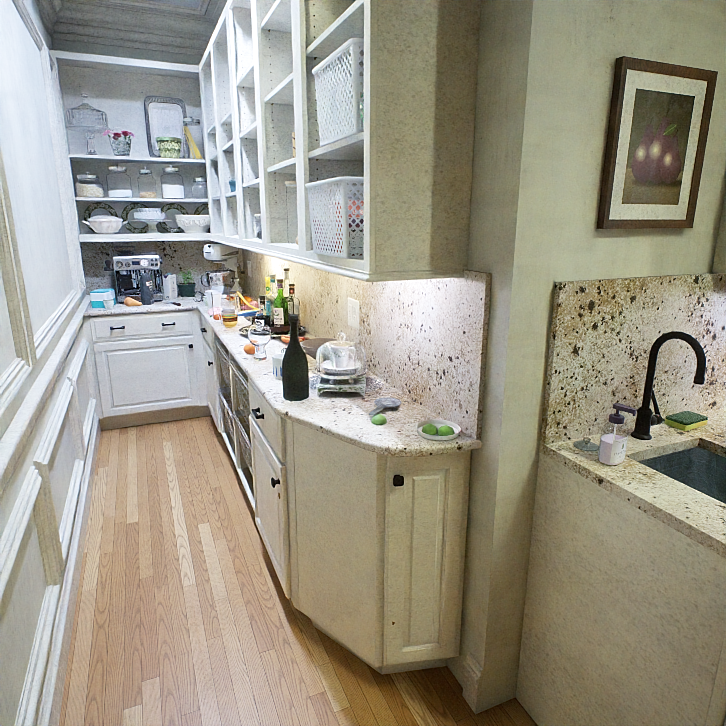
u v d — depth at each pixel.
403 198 1.371
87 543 2.563
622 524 1.259
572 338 1.426
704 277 1.579
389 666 1.822
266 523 2.235
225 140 3.389
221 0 3.584
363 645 1.740
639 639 1.247
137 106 3.977
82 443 2.836
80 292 3.511
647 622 1.221
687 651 1.132
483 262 1.429
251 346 2.456
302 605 1.946
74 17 3.659
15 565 1.436
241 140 2.861
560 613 1.493
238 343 2.691
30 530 1.637
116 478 3.205
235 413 2.941
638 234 1.460
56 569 1.800
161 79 3.996
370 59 1.252
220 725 1.642
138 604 2.157
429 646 1.709
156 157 4.087
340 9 1.754
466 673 1.705
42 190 2.579
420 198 1.390
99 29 3.755
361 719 1.662
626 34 1.285
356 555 1.675
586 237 1.389
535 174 1.278
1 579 1.228
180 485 3.121
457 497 1.576
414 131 1.339
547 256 1.352
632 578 1.248
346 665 1.863
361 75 1.833
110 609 2.129
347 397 1.877
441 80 1.335
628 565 1.255
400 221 1.383
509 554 1.563
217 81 3.266
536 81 1.217
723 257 1.578
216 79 3.261
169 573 2.346
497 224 1.358
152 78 3.972
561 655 1.507
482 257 1.431
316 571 1.843
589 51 1.255
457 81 1.353
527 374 1.422
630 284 1.463
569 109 1.272
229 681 1.798
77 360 3.070
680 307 1.568
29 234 2.135
